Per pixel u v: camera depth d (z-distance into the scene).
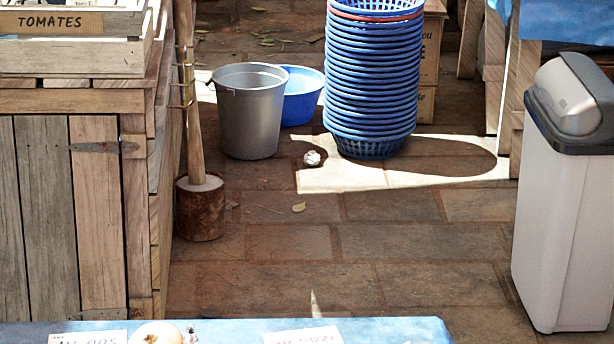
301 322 1.676
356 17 3.731
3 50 2.487
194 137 3.330
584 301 2.953
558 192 2.806
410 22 3.763
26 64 2.502
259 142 3.934
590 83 2.796
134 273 2.755
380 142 3.914
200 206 3.371
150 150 2.620
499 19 4.194
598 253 2.887
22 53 2.491
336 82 3.892
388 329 1.663
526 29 3.579
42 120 2.558
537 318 2.982
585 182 2.790
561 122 2.768
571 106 2.750
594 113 2.730
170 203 3.252
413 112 3.944
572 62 2.936
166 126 3.069
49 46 2.487
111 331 1.640
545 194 2.871
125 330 1.643
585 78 2.829
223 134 3.971
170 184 3.249
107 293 2.753
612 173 2.783
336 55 3.833
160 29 2.850
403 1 3.957
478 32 4.604
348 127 3.917
